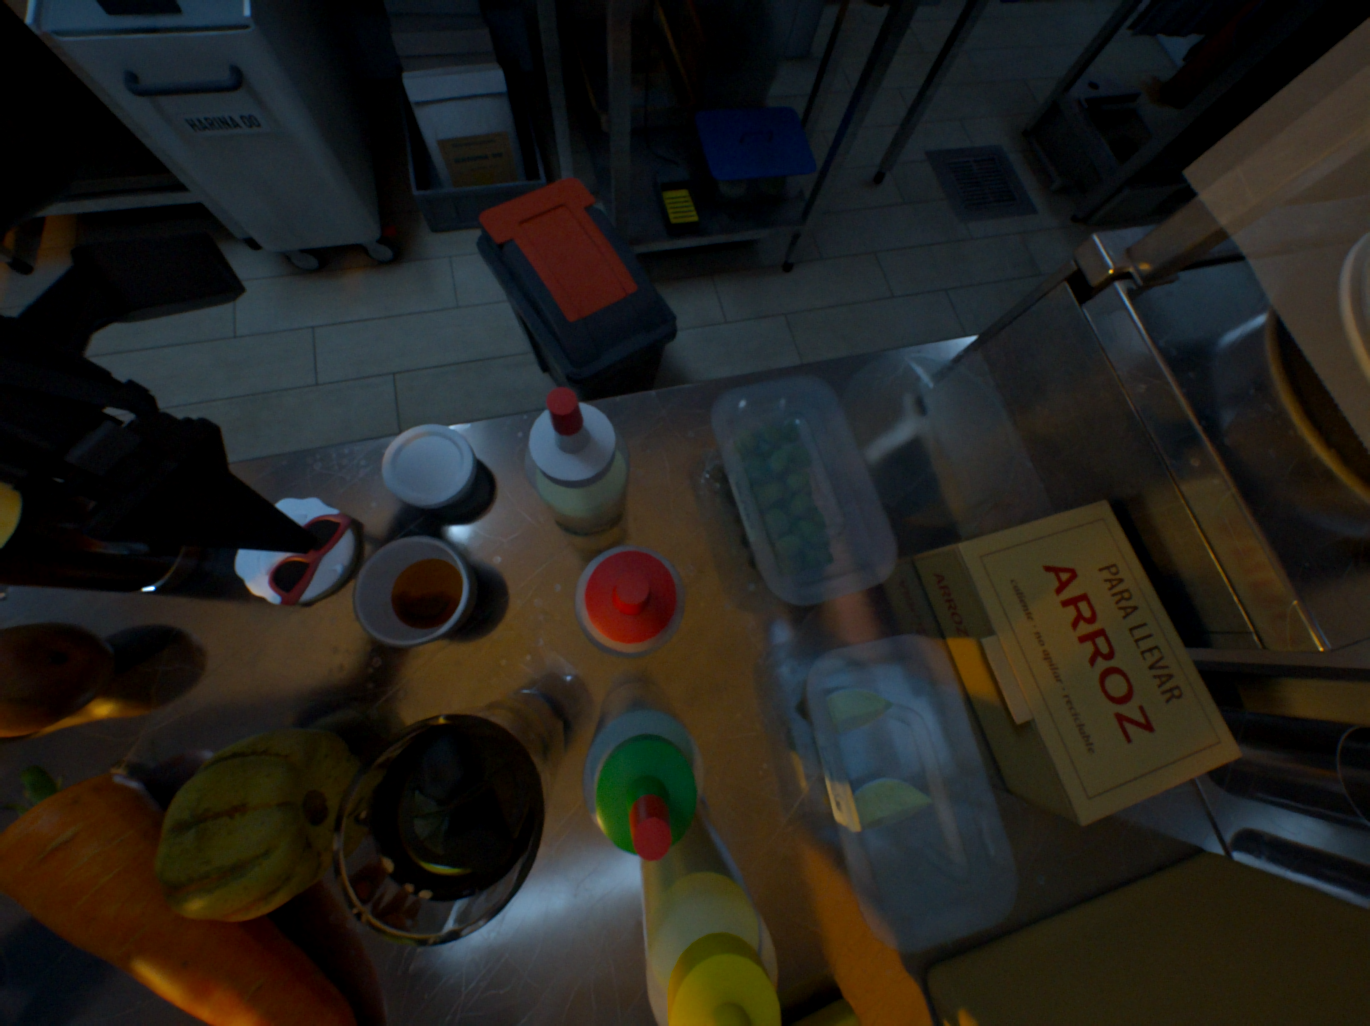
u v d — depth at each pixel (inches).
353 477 14.65
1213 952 11.06
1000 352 17.70
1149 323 13.25
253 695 12.76
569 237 36.12
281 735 10.59
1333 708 11.64
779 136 52.29
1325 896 11.69
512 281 37.15
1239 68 51.02
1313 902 11.64
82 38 31.40
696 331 58.19
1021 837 13.78
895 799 12.94
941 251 66.00
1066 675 12.81
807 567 14.31
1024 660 12.80
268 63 34.99
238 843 9.00
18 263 50.27
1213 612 13.01
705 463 16.00
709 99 58.46
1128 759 12.36
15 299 50.43
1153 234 13.11
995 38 80.70
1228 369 13.08
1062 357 15.52
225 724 12.51
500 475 15.15
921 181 69.39
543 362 52.31
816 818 13.35
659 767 7.53
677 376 56.17
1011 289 65.40
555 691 13.56
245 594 13.42
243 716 12.60
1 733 10.47
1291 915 11.47
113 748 12.12
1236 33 62.31
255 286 53.73
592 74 56.41
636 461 15.76
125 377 49.35
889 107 73.11
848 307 61.62
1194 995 10.23
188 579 13.38
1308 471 12.39
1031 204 70.34
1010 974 11.81
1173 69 83.55
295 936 11.46
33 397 6.74
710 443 16.23
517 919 12.00
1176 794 14.58
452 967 11.60
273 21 35.94
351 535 13.83
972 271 65.57
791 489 14.27
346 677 13.11
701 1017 6.69
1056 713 12.50
